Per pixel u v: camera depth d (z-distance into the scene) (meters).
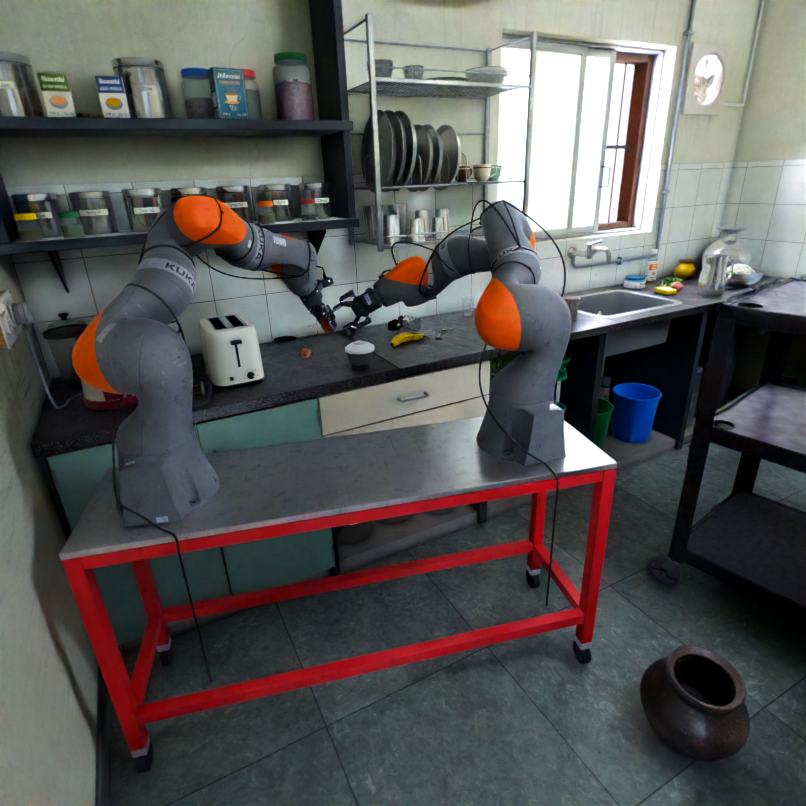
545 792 1.307
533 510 1.827
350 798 1.311
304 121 1.731
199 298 1.996
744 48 2.883
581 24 2.371
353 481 1.328
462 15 2.110
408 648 1.473
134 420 1.160
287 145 1.968
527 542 1.879
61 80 1.427
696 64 2.731
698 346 2.643
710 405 1.614
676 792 1.296
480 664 1.657
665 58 2.723
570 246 2.765
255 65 1.834
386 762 1.388
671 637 1.726
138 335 1.095
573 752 1.395
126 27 1.639
